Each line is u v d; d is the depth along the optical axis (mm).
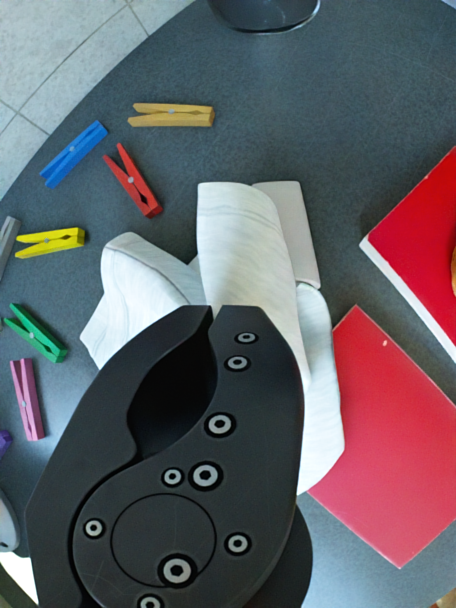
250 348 116
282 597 61
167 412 124
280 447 82
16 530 295
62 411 293
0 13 175
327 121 257
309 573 65
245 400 95
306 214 234
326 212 254
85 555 62
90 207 299
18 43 213
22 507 301
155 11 286
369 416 223
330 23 261
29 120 291
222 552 62
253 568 58
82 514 70
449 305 216
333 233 252
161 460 82
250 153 270
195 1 296
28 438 288
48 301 303
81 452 85
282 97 267
